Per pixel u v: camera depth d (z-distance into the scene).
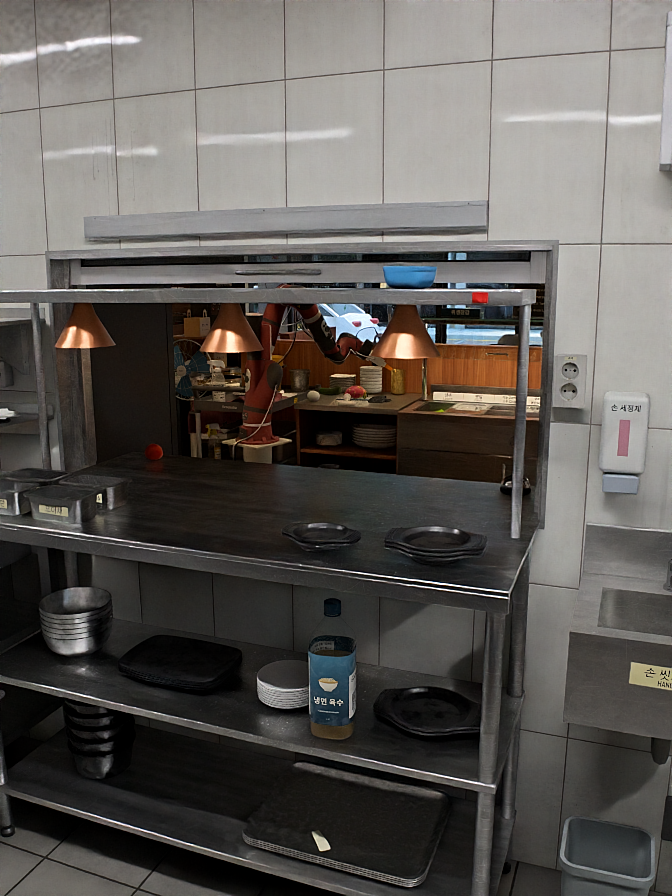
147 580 2.329
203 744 2.335
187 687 1.934
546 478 1.846
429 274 1.616
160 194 2.060
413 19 1.745
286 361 4.953
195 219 2.012
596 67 1.632
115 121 2.065
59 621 2.055
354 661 1.738
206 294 1.723
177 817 2.007
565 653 1.915
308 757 2.250
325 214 1.886
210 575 2.244
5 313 2.313
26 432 2.268
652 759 1.888
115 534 1.804
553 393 1.767
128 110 2.045
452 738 1.751
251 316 3.660
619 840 1.777
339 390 4.541
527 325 1.670
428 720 1.793
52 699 2.447
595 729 1.926
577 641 1.531
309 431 4.500
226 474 2.360
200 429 4.374
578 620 1.582
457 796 2.102
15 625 2.305
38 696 2.464
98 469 2.426
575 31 1.632
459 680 2.009
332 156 1.876
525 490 2.118
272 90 1.895
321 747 1.720
